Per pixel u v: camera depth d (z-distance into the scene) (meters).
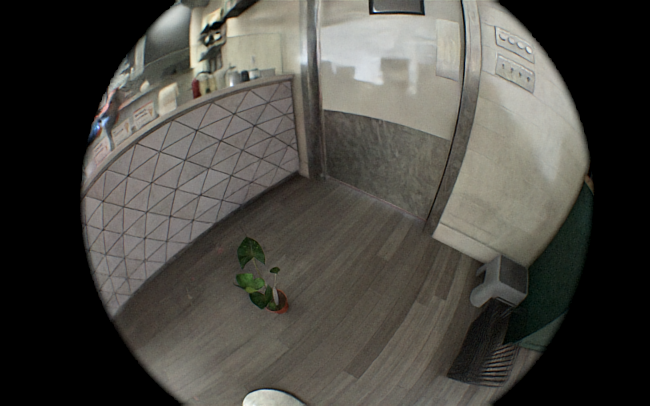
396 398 0.409
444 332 0.642
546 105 0.283
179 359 0.408
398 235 1.156
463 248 0.987
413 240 1.119
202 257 0.993
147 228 0.677
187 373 0.357
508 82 0.392
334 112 1.203
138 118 0.449
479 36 0.342
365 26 0.691
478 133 0.641
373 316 0.770
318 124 1.359
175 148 0.722
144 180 0.600
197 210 0.991
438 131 0.841
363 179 1.377
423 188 1.088
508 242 0.740
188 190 0.891
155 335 0.446
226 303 0.779
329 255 1.058
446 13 0.387
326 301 0.841
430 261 0.988
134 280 0.574
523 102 0.385
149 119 0.519
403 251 1.060
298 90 1.188
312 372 0.548
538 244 0.567
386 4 2.063
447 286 0.846
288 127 1.355
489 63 0.406
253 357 0.573
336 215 1.307
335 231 1.197
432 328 0.675
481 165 0.706
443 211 0.992
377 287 0.893
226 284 0.871
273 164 1.400
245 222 1.255
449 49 0.531
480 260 0.924
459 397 0.301
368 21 0.658
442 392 0.369
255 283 0.548
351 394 0.454
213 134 0.900
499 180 0.664
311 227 1.224
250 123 1.081
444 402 0.311
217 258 1.002
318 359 0.603
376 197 1.450
